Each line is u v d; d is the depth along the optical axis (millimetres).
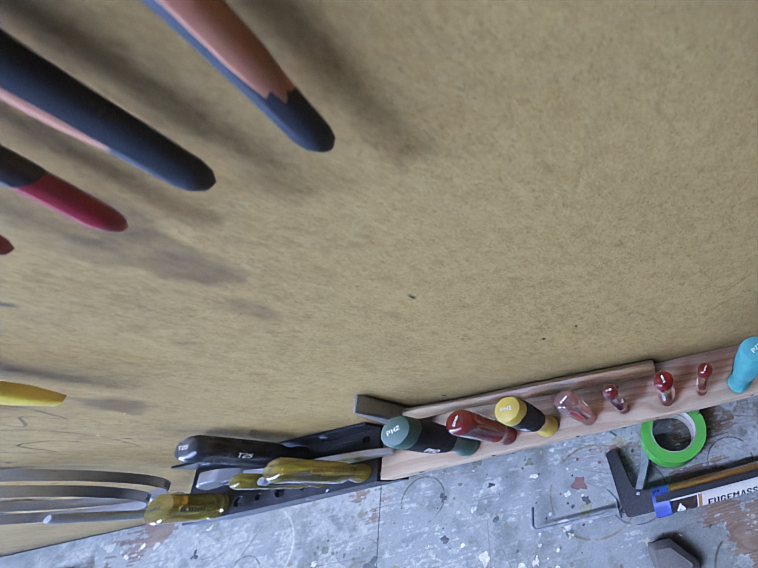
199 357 183
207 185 92
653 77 113
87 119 72
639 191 158
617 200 160
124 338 156
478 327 230
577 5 90
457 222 148
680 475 543
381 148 111
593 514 522
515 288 202
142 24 72
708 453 556
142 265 125
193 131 92
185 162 87
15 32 68
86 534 491
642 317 277
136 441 255
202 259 130
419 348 235
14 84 64
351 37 84
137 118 80
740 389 360
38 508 298
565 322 254
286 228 128
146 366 178
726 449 558
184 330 162
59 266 116
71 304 132
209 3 64
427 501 527
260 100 77
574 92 111
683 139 138
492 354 272
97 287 128
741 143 146
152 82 81
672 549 472
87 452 251
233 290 148
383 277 166
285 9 76
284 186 114
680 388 370
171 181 87
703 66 113
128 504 327
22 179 81
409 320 203
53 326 139
